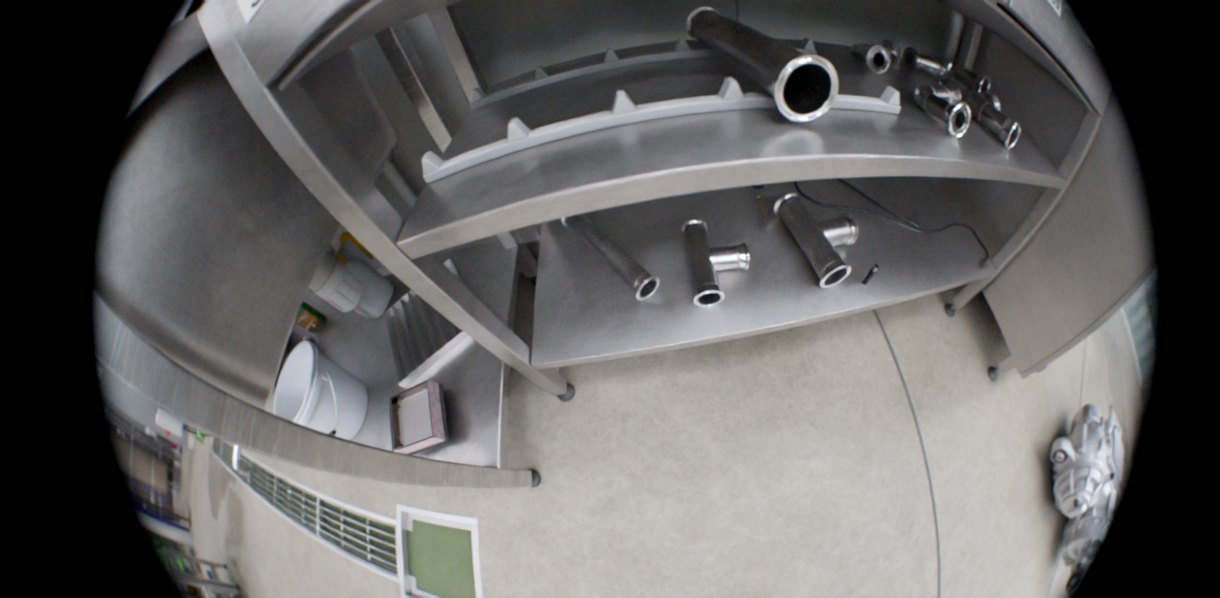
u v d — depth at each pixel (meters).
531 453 0.653
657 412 0.661
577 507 0.576
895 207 0.549
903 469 0.464
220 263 0.109
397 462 0.266
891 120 0.224
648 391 0.689
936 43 0.335
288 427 0.147
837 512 0.465
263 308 0.159
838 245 0.524
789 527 0.477
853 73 0.298
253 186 0.139
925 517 0.383
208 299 0.096
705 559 0.478
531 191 0.229
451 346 0.616
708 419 0.633
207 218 0.089
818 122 0.228
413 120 0.520
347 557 0.505
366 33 0.140
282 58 0.068
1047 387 0.353
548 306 0.563
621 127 0.260
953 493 0.380
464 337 0.626
